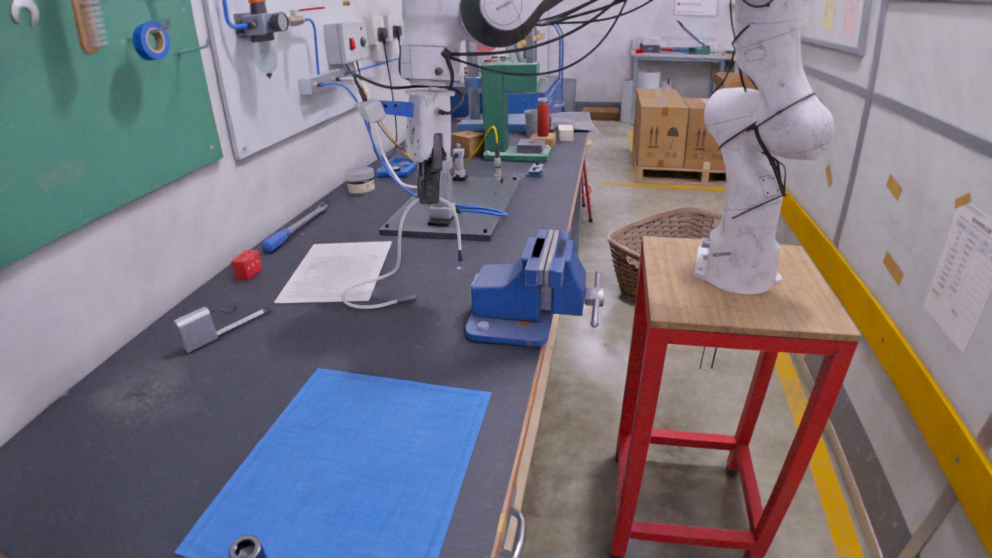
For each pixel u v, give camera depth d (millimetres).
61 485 544
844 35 1578
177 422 649
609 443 1679
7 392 616
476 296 805
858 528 1275
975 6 905
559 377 1999
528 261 746
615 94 6270
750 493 1292
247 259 1002
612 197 3738
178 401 688
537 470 1599
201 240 1002
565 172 1524
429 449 599
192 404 682
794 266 1092
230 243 1089
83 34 639
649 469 1568
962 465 880
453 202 1201
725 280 1016
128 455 594
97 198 741
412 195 1406
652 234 2656
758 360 1340
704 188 3838
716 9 5516
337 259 1070
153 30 741
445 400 674
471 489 546
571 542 1360
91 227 750
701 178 3886
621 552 1279
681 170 3885
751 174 928
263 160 1178
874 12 1379
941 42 1045
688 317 942
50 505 516
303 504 530
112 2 717
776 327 893
